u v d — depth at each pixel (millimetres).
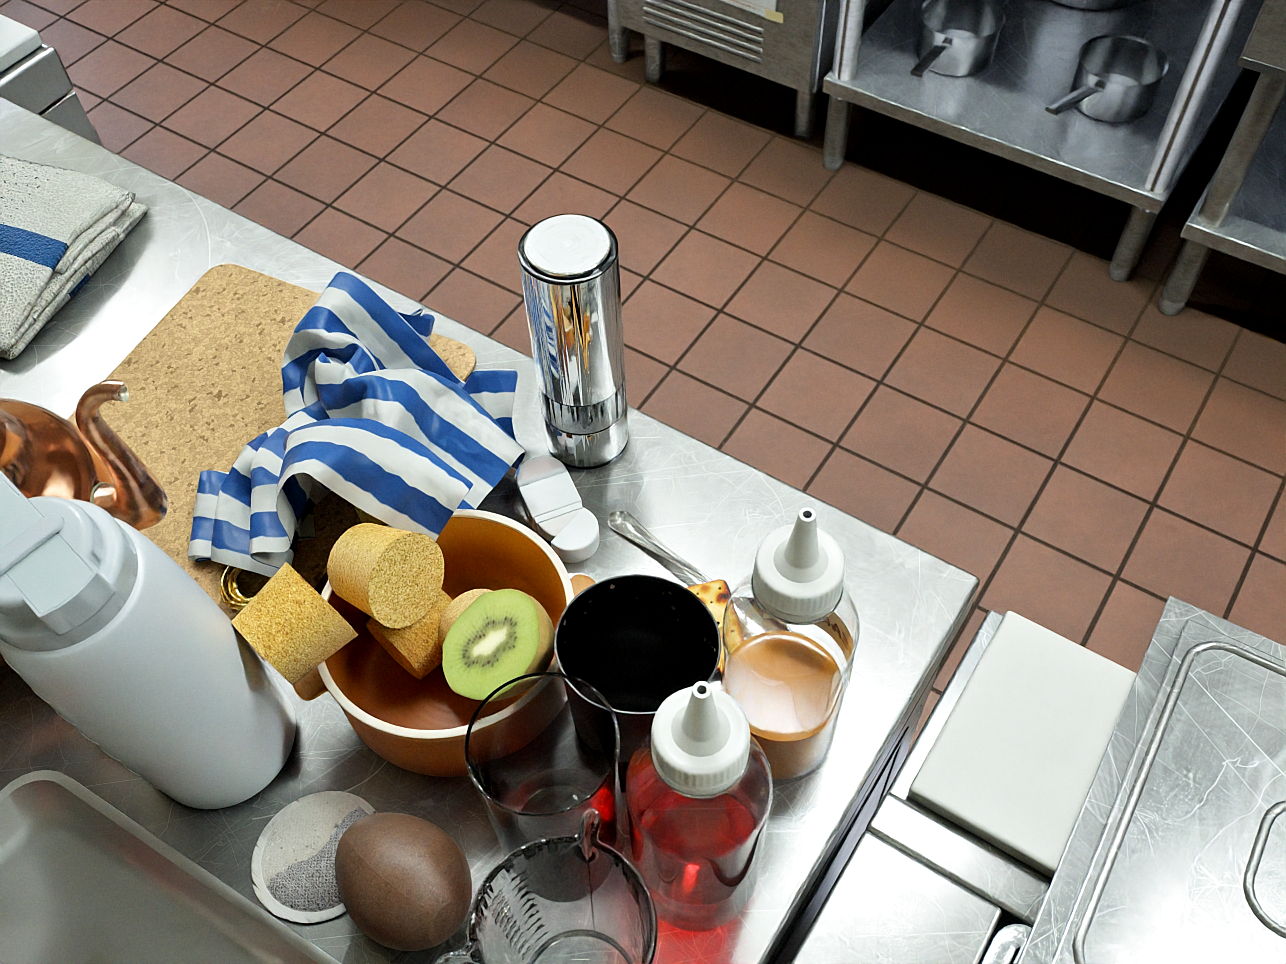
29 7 2665
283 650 576
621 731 574
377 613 614
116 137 2396
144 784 652
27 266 842
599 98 2428
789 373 1994
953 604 704
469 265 2161
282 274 876
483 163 2321
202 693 551
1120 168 1967
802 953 612
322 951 575
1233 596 1730
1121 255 2051
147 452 780
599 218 2223
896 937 615
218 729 575
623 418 751
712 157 2314
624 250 2173
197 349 831
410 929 560
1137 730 665
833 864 711
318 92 2463
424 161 2329
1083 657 695
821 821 631
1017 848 633
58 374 826
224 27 2603
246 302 856
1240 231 1875
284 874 618
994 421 1925
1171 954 593
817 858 620
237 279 870
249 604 589
